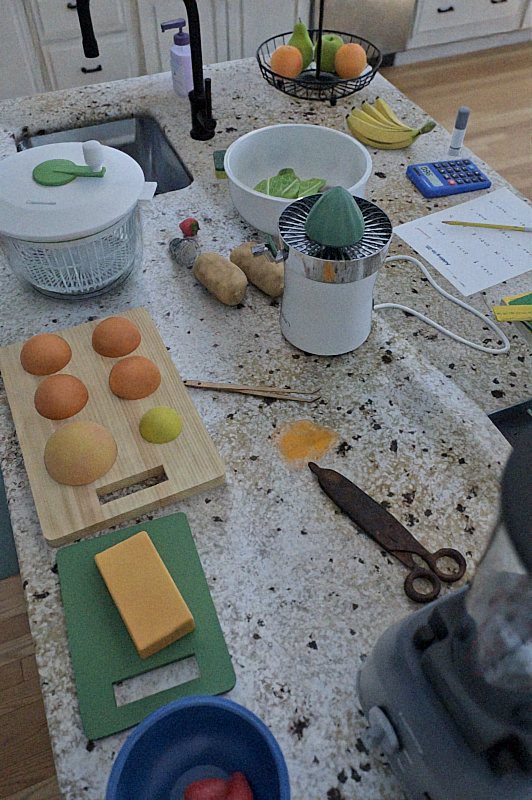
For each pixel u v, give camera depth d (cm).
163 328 101.5
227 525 79.2
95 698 65.5
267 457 85.8
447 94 351.7
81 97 151.6
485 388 93.8
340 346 95.0
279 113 147.0
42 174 96.2
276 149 122.0
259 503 81.2
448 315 103.7
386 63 371.4
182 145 137.6
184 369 95.9
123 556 72.1
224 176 128.6
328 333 93.0
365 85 147.9
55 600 73.0
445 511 80.6
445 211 122.3
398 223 119.8
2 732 147.4
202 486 81.4
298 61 147.8
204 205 123.3
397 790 61.2
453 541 78.0
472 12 358.7
